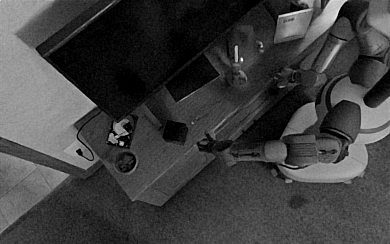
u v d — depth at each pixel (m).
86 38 0.874
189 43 1.260
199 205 1.797
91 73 0.991
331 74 1.958
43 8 0.944
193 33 1.227
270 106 1.819
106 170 1.940
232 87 1.407
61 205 1.903
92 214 1.861
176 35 1.158
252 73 1.419
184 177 1.641
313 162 0.827
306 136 0.831
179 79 1.445
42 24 0.979
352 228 1.660
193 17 1.150
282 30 1.364
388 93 0.914
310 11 1.272
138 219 1.816
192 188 1.834
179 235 1.758
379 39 1.034
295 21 1.318
